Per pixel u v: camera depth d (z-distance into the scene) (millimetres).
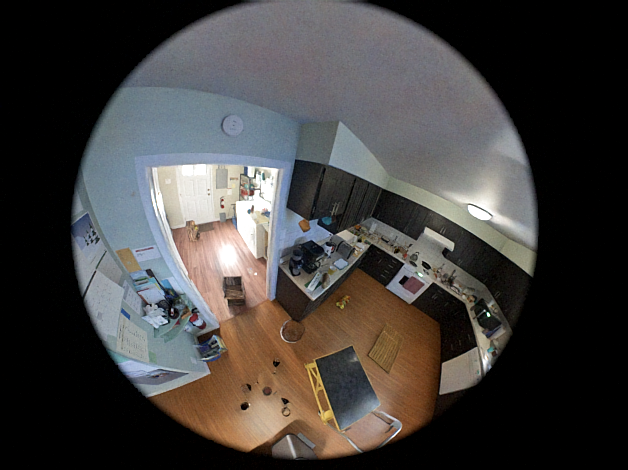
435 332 1342
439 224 1696
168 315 473
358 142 857
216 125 463
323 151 750
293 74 261
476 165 261
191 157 451
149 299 423
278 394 672
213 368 718
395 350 1187
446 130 237
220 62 160
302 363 1068
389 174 2014
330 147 706
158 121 243
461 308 1132
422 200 1865
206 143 480
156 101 181
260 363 968
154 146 289
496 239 773
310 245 1419
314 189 880
